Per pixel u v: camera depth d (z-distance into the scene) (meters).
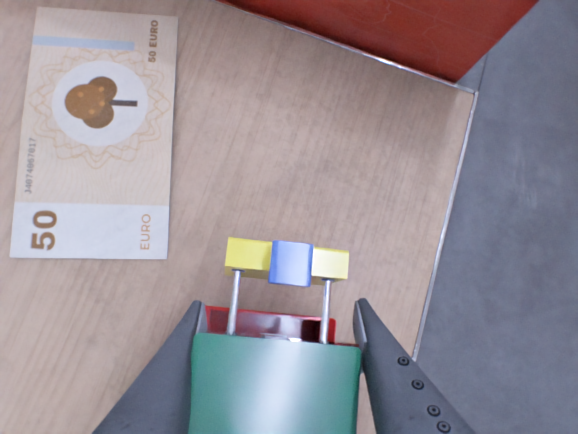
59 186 0.255
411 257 0.274
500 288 1.070
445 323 1.039
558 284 1.089
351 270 0.268
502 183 1.120
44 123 0.259
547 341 1.060
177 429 0.145
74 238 0.251
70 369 0.240
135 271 0.253
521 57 1.194
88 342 0.243
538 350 1.053
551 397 1.037
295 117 0.281
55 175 0.255
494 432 1.007
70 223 0.252
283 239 0.266
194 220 0.262
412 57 0.295
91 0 0.279
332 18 0.283
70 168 0.257
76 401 0.238
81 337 0.244
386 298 0.267
